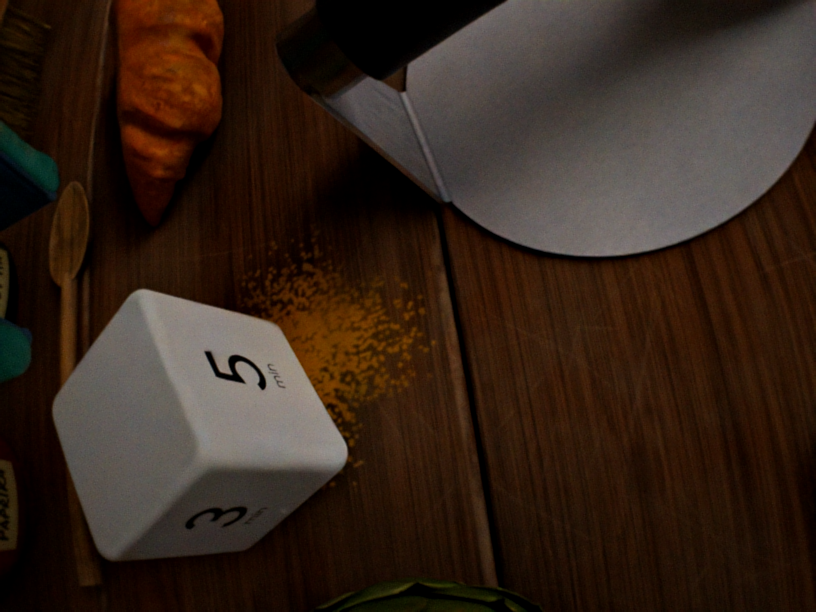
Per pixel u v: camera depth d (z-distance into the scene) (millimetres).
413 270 235
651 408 184
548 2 223
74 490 301
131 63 265
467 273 223
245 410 200
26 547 337
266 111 291
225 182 296
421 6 161
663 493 177
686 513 173
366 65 173
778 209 173
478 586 169
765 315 171
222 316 229
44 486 337
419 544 214
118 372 204
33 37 447
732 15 186
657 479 179
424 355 226
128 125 274
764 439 165
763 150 176
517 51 226
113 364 206
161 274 308
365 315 242
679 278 186
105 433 202
